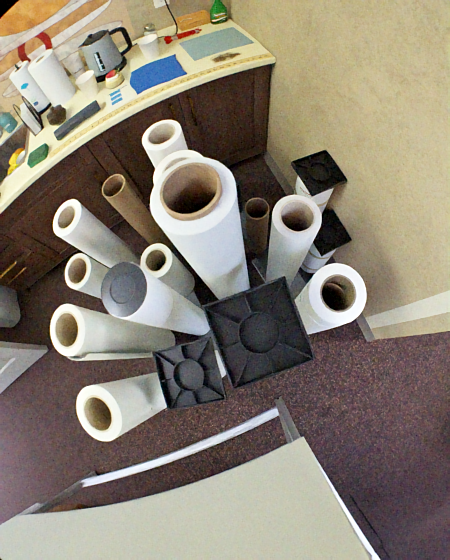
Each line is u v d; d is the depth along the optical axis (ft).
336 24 1.605
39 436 4.097
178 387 2.115
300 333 1.786
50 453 4.043
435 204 1.954
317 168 3.112
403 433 4.467
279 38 2.439
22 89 1.987
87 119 2.529
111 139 2.944
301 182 3.129
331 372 4.663
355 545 0.667
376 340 4.783
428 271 2.449
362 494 4.217
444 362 4.734
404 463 4.344
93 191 3.606
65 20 1.740
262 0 2.088
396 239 2.750
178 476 4.202
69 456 4.086
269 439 4.417
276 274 3.332
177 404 2.141
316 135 3.162
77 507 3.646
